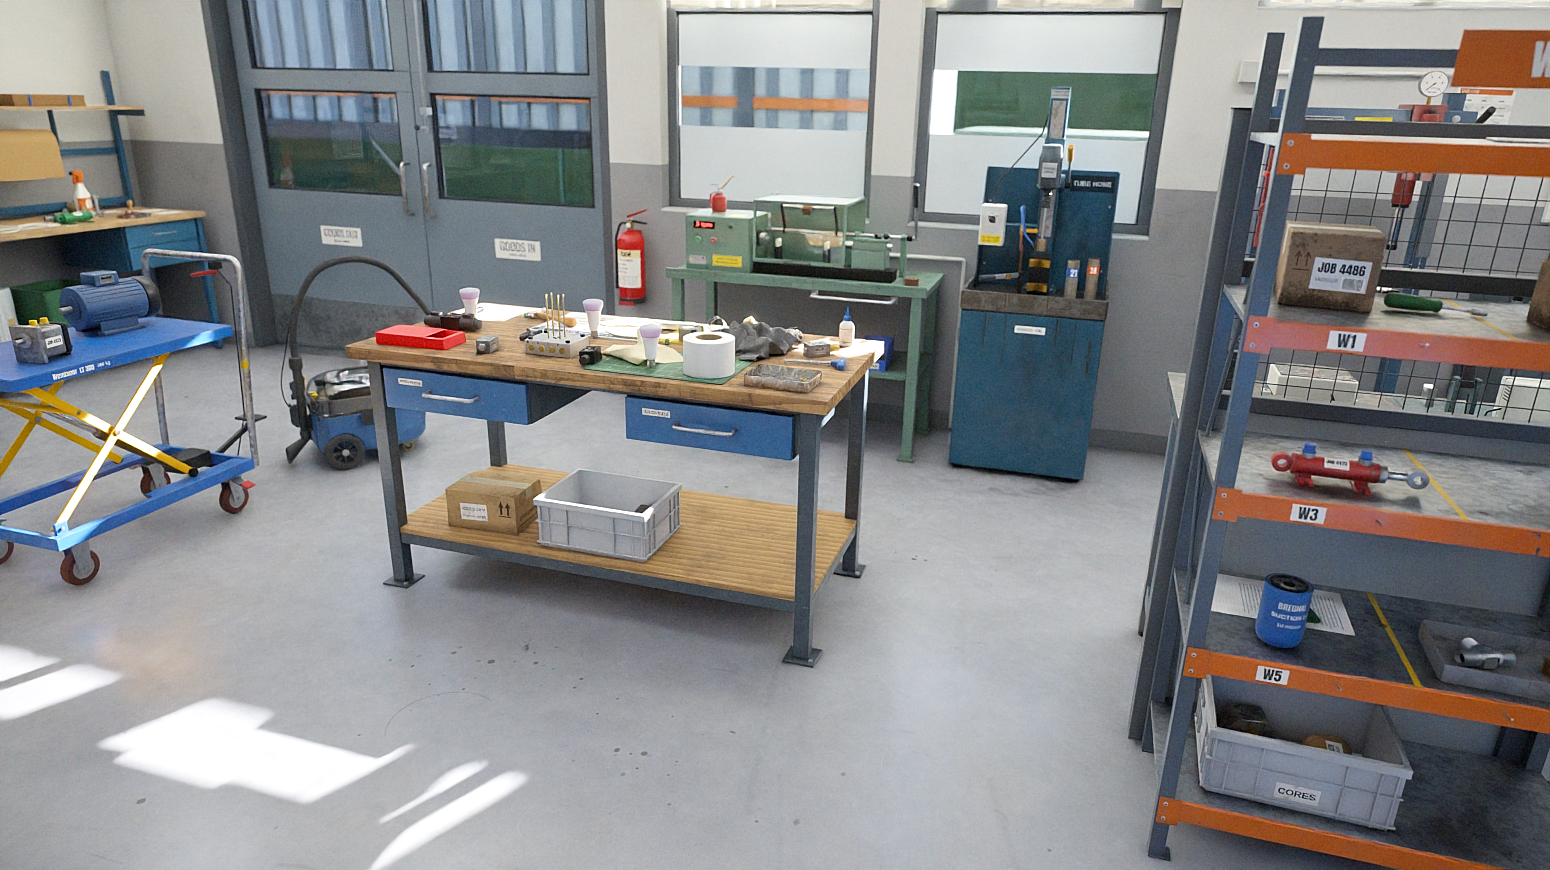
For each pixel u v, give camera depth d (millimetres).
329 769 2467
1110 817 2370
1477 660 2012
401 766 2485
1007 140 4727
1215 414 2220
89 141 5939
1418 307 1931
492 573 3488
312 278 4254
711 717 2712
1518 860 2046
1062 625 3238
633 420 2896
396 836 2252
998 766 2542
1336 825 2133
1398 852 2070
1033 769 2534
